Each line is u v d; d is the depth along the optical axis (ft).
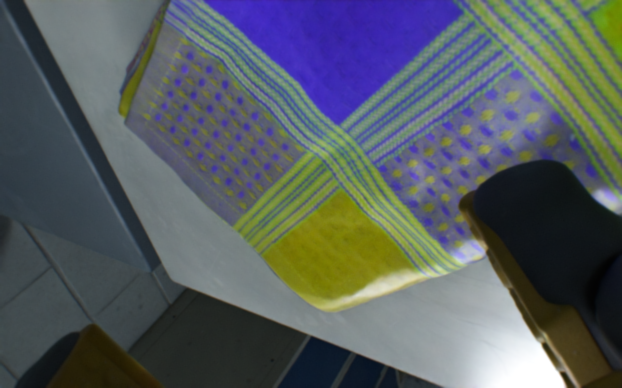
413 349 0.981
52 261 3.933
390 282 0.788
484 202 0.194
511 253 0.169
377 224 0.738
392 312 0.943
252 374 4.218
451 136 0.578
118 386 0.236
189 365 4.419
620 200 0.501
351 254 0.796
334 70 0.609
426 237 0.688
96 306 4.331
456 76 0.531
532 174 0.191
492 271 0.745
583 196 0.173
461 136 0.570
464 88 0.534
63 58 1.012
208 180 0.857
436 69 0.536
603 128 0.489
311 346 4.524
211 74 0.728
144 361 4.553
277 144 0.746
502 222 0.180
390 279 0.784
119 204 1.332
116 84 0.968
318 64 0.621
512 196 0.185
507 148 0.552
